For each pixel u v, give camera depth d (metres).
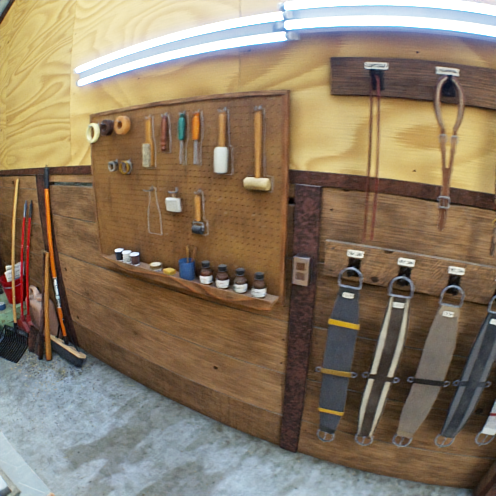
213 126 1.293
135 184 1.586
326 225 1.222
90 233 1.942
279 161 1.239
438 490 1.215
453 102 0.867
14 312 2.341
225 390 1.733
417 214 1.048
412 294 1.060
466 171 0.925
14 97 2.136
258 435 1.725
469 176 0.924
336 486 1.372
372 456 1.395
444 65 0.841
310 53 1.060
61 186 1.994
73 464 1.395
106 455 1.510
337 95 1.065
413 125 0.972
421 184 1.011
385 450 1.349
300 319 1.367
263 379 1.576
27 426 1.576
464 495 1.131
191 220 1.473
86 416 1.779
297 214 1.250
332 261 1.224
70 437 1.583
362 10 0.848
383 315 1.201
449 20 0.727
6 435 1.450
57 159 1.950
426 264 1.055
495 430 0.980
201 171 1.378
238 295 1.353
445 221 0.947
